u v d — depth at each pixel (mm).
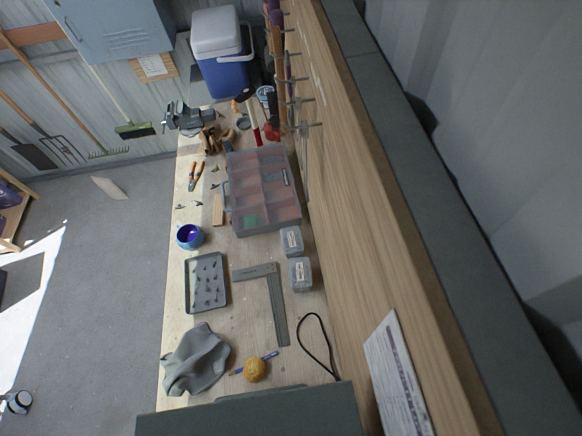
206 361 971
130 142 2593
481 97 179
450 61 225
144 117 2413
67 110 2116
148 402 1730
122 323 1989
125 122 2411
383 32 305
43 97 2139
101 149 2444
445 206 210
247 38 1995
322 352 966
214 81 1697
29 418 1748
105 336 1955
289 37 756
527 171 154
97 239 2361
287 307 1052
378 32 323
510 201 171
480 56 174
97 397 1771
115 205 2524
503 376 155
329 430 387
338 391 409
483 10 184
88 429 1689
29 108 2197
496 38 160
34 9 1708
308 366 949
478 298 176
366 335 399
